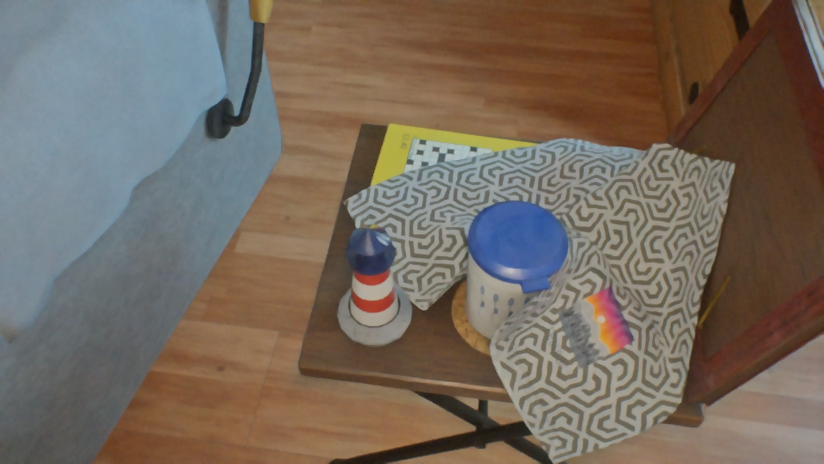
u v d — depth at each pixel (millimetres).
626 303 615
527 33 1586
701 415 603
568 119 1405
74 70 649
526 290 536
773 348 511
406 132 805
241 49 995
